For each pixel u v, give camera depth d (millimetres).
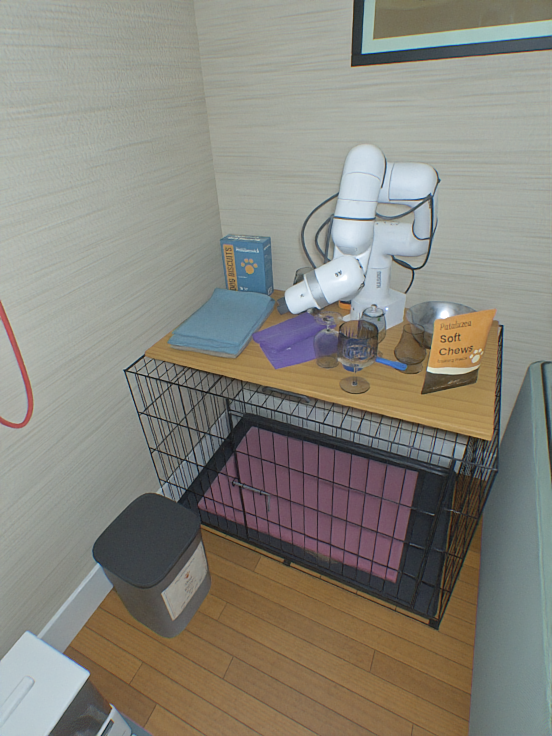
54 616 1096
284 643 1124
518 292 1141
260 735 969
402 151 1082
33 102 785
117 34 919
